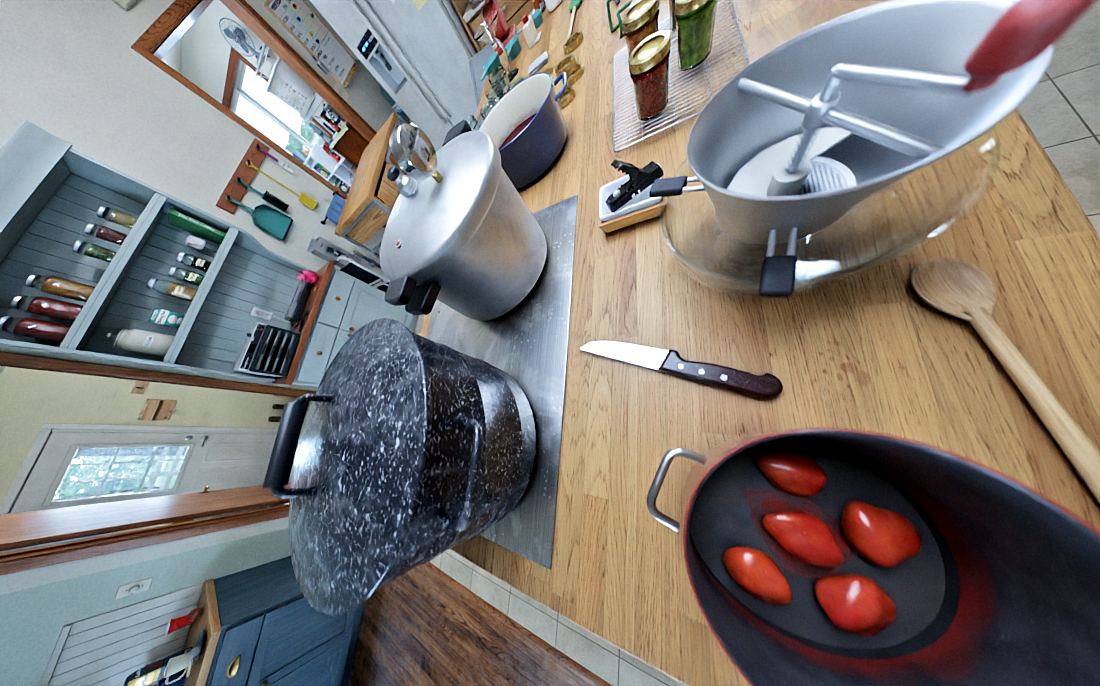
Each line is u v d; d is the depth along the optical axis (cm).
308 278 177.4
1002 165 22.7
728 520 27.2
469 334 62.0
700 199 39.4
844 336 26.2
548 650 109.4
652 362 36.0
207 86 271.3
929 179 25.4
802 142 20.7
